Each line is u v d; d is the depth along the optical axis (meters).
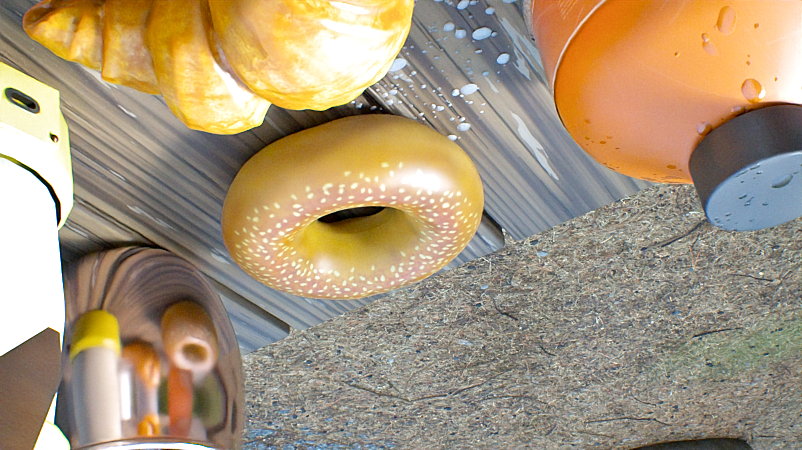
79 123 0.395
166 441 0.406
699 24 0.311
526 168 0.466
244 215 0.409
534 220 0.502
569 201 0.493
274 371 1.990
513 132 0.443
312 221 0.415
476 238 0.507
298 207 0.400
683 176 0.350
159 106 0.395
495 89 0.418
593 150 0.360
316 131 0.401
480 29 0.387
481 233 0.504
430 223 0.424
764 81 0.317
